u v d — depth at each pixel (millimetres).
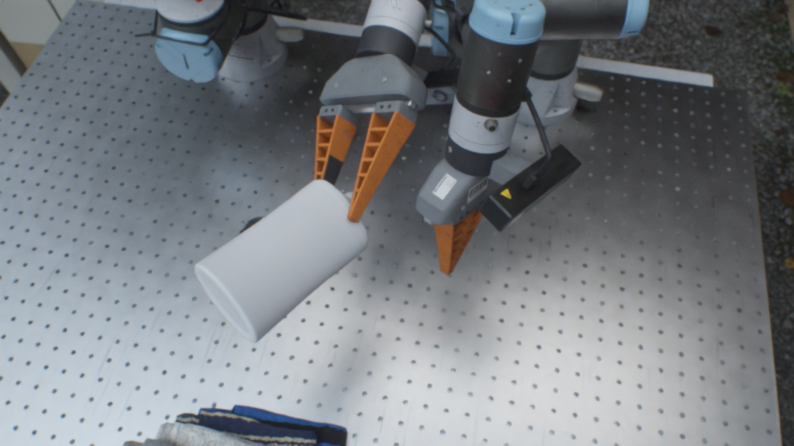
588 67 1038
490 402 751
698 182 912
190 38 809
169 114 994
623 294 821
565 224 878
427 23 682
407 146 961
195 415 733
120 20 1111
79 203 909
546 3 587
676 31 2217
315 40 1076
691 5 2287
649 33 2214
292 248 574
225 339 797
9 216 899
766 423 733
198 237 876
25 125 988
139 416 748
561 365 773
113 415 749
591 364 773
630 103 992
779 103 2037
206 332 803
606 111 984
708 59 2144
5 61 1784
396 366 776
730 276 832
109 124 986
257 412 728
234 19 870
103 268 853
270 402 755
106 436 736
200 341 796
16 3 1598
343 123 670
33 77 1042
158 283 840
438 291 828
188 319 812
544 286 829
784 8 2271
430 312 813
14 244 875
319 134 678
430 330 800
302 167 936
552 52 864
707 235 866
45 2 1580
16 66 1811
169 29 815
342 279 839
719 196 899
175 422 737
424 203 627
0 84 2134
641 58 2151
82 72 1046
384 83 624
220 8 811
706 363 771
